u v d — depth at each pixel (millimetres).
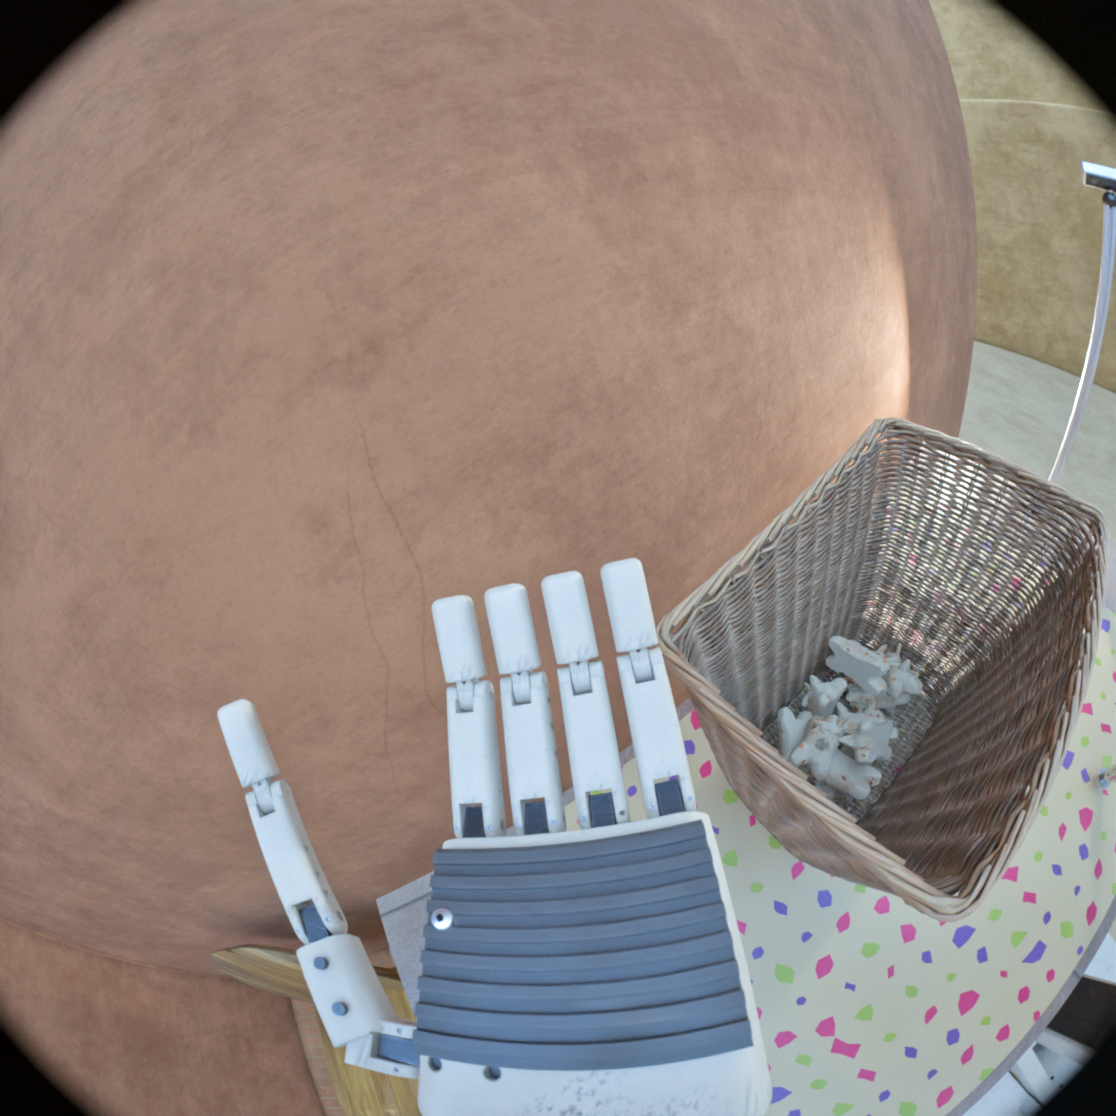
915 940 187
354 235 177
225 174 105
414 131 147
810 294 381
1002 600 220
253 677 297
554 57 134
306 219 155
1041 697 114
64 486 135
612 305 291
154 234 100
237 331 172
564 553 407
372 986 58
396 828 529
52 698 167
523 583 401
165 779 279
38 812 160
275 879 73
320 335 205
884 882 93
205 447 197
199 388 176
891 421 254
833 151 260
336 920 72
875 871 97
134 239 93
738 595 243
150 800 274
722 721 172
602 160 209
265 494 238
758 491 524
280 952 390
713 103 192
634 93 173
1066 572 137
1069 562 134
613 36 127
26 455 102
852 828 110
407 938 408
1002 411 1307
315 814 426
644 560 474
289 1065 485
